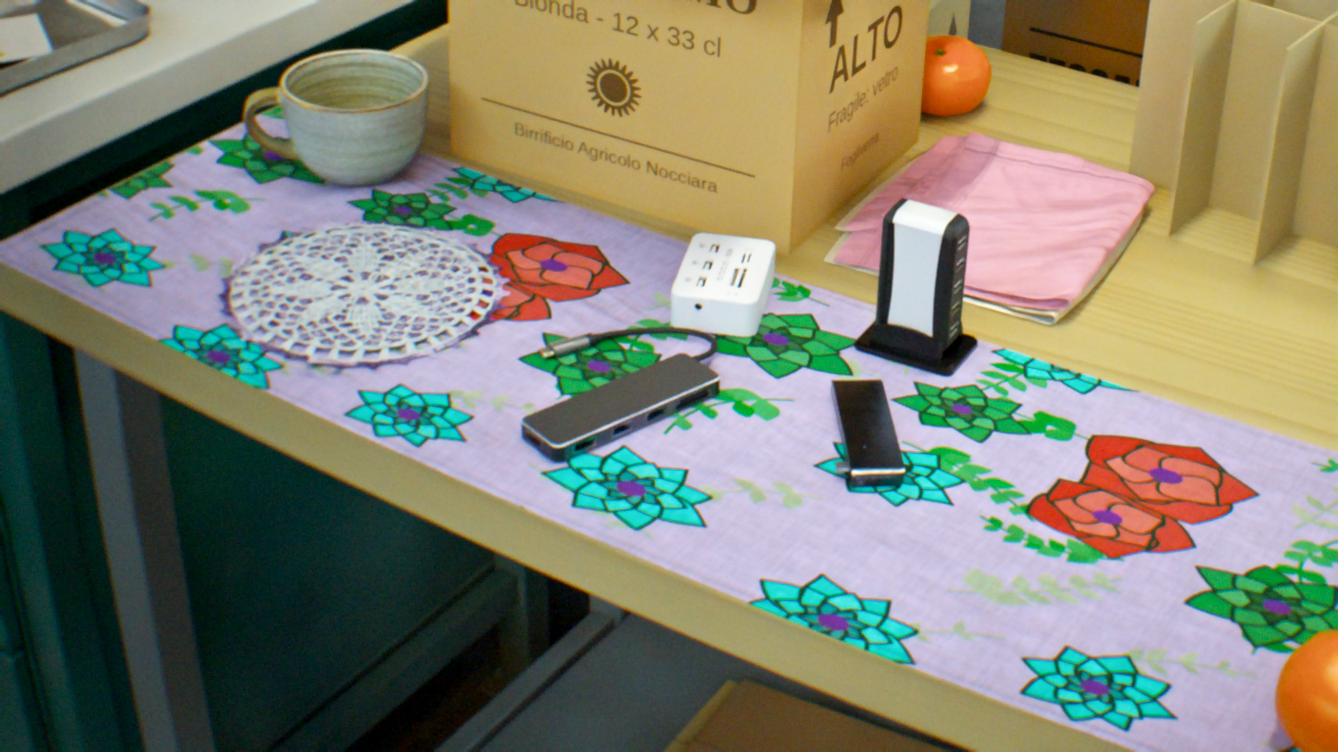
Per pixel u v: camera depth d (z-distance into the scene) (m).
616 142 1.269
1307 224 1.318
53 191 1.272
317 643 1.717
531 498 0.979
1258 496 1.034
